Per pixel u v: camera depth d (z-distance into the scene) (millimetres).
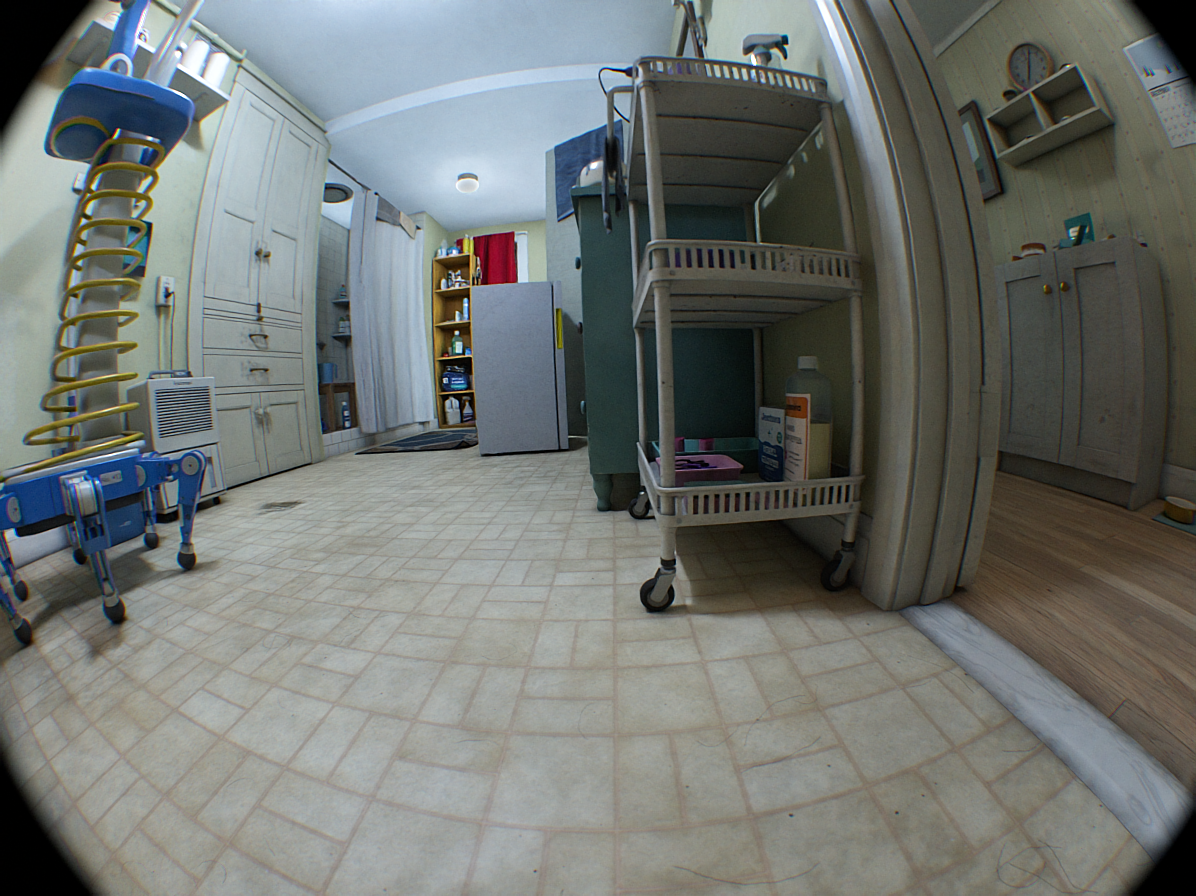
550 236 2347
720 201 801
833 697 317
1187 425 348
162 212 738
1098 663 194
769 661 392
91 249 263
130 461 420
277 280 1518
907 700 283
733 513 493
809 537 688
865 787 205
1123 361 493
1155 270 365
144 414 722
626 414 940
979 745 196
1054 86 437
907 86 313
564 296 2361
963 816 140
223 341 1209
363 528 871
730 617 493
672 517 494
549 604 552
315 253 1802
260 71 926
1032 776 135
